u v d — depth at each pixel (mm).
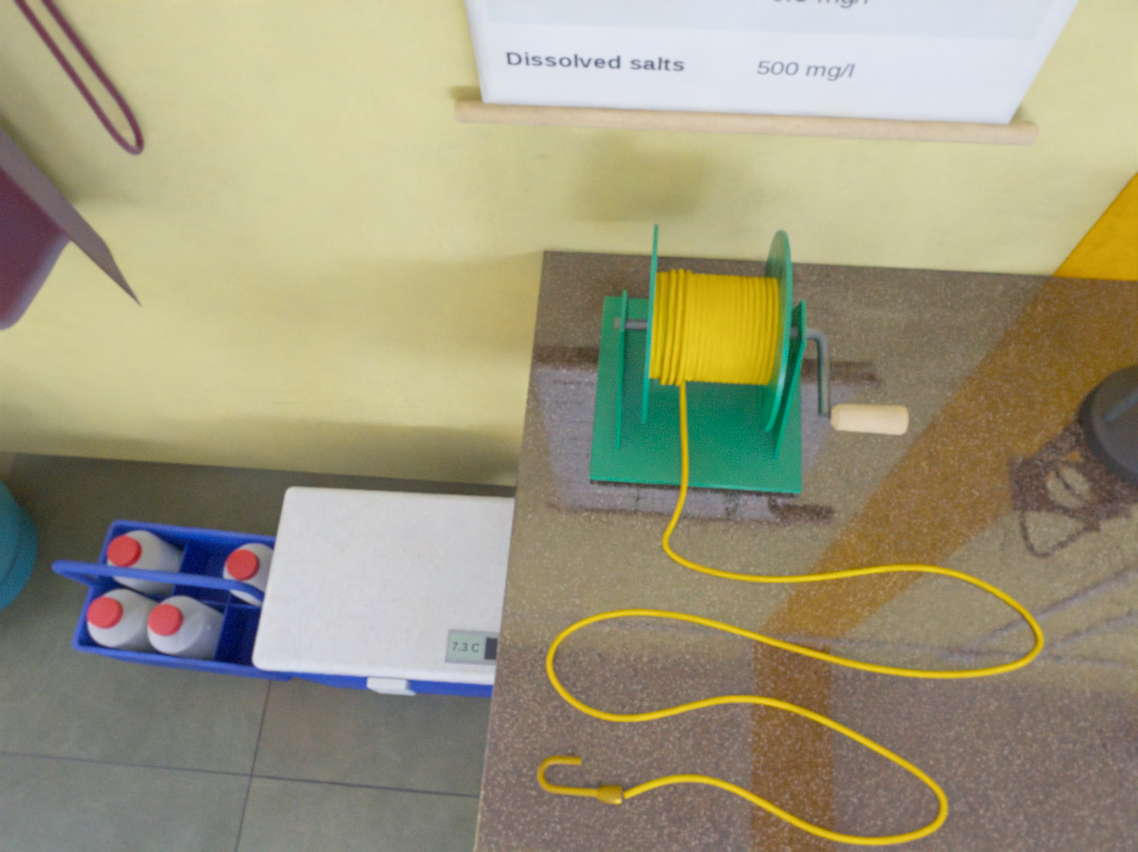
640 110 738
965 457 864
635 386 893
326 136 832
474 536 1372
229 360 1304
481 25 671
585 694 795
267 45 734
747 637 808
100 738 1573
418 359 1248
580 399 903
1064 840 736
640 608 821
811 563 831
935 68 672
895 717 777
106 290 1141
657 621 816
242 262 1050
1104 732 766
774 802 755
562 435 889
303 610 1339
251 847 1497
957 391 890
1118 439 838
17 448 1766
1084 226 859
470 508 1389
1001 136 719
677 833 749
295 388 1377
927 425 878
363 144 838
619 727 783
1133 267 909
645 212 897
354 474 1738
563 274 959
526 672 804
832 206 863
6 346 1325
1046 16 621
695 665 800
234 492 1738
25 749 1572
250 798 1526
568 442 886
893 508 847
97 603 1457
